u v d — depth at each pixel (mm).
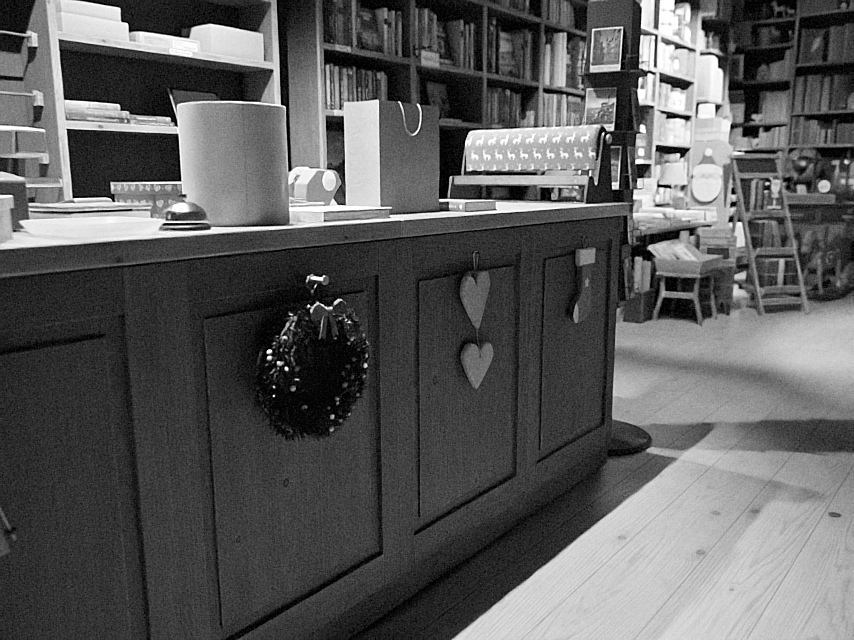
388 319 1611
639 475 2589
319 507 1516
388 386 1636
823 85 7641
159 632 1243
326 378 1442
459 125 4400
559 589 1877
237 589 1371
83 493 1116
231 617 1367
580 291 2270
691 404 3391
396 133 1718
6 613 1047
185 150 1321
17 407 1027
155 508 1210
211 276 1244
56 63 2617
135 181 3148
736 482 2528
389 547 1703
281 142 1358
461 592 1864
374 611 1706
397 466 1693
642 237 5359
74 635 1130
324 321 1349
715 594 1853
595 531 2182
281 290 1382
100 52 2924
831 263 6243
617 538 2140
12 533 1009
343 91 3665
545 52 5095
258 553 1401
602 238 2388
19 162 1422
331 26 3560
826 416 3218
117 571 1175
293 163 3701
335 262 1467
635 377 3846
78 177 2957
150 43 2914
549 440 2269
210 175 1301
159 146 3216
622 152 2669
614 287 2502
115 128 2813
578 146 2403
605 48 2622
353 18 3665
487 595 1851
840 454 2780
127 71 3066
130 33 2916
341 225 1440
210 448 1297
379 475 1658
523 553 2056
